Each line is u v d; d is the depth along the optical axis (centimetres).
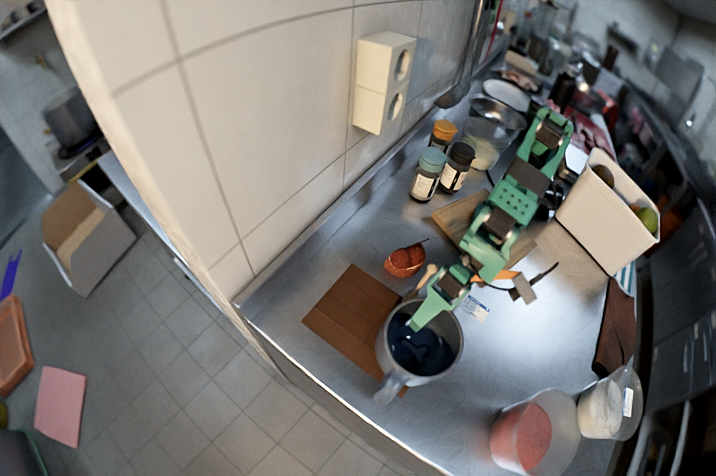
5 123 125.0
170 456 92.4
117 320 128.9
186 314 130.9
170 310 132.2
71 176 155.1
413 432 30.1
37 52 117.4
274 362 71.0
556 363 32.1
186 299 135.5
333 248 46.7
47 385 104.2
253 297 36.8
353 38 25.7
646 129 124.3
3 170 245.4
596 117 83.8
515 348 34.7
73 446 87.5
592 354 31.3
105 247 138.8
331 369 35.8
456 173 48.3
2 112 118.4
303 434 99.3
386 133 47.2
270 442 97.6
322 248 46.7
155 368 115.2
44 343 118.8
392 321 36.8
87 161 160.4
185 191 21.2
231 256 31.1
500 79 86.6
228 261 31.1
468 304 39.5
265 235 34.5
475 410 30.6
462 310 39.2
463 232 45.5
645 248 28.6
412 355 34.8
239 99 20.2
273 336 38.7
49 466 78.7
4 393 94.8
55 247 154.9
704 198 57.1
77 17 8.2
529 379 31.6
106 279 143.3
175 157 18.7
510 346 35.0
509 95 78.0
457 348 30.4
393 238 47.3
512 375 32.5
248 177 26.3
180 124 17.5
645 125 126.1
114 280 142.9
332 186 41.7
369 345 37.3
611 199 33.3
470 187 53.9
